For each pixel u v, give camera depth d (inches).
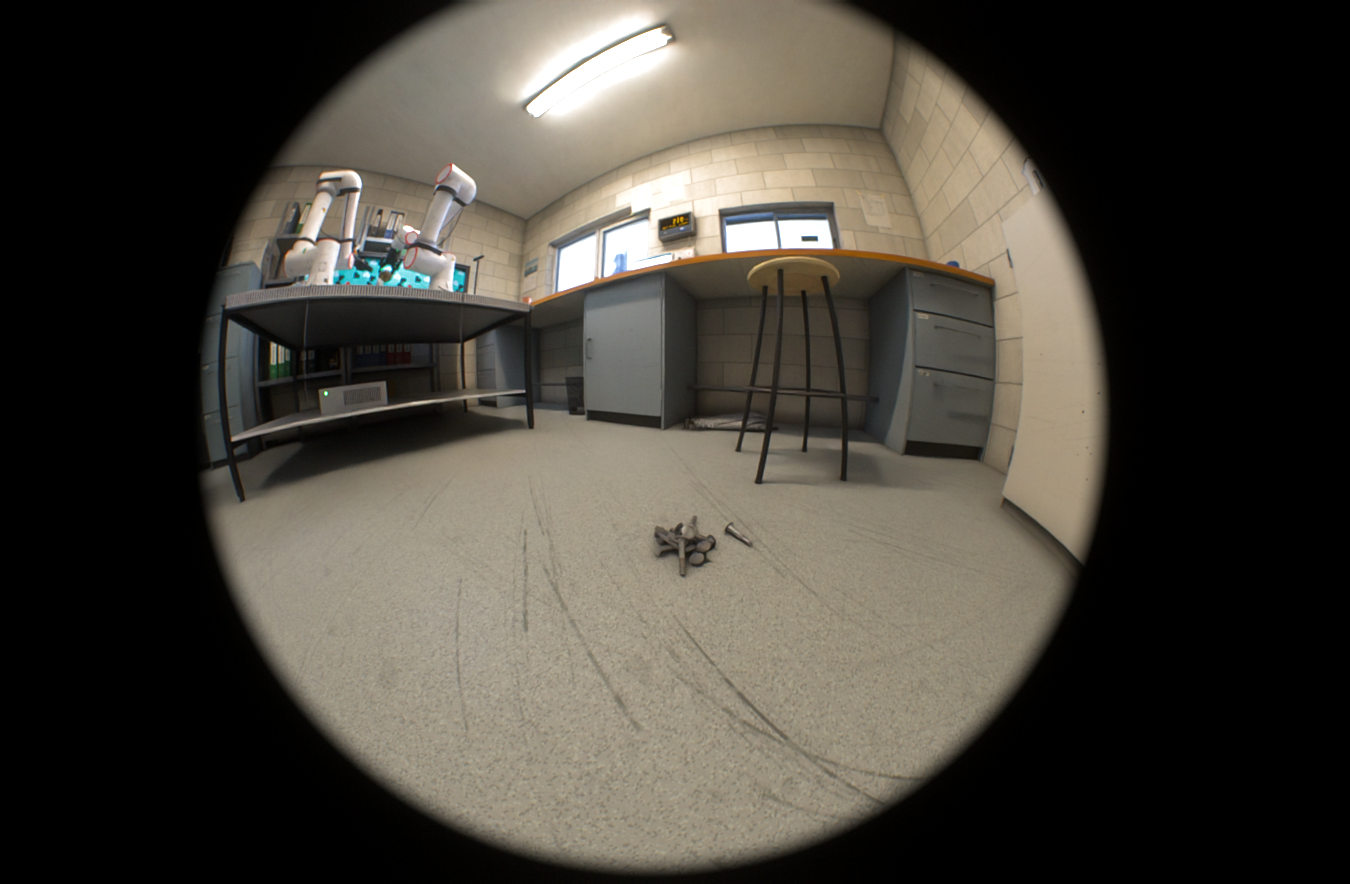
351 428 40.30
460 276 65.11
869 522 15.02
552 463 31.29
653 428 53.27
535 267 96.53
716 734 3.78
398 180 34.46
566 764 2.39
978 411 19.06
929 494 16.15
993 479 12.92
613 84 28.24
